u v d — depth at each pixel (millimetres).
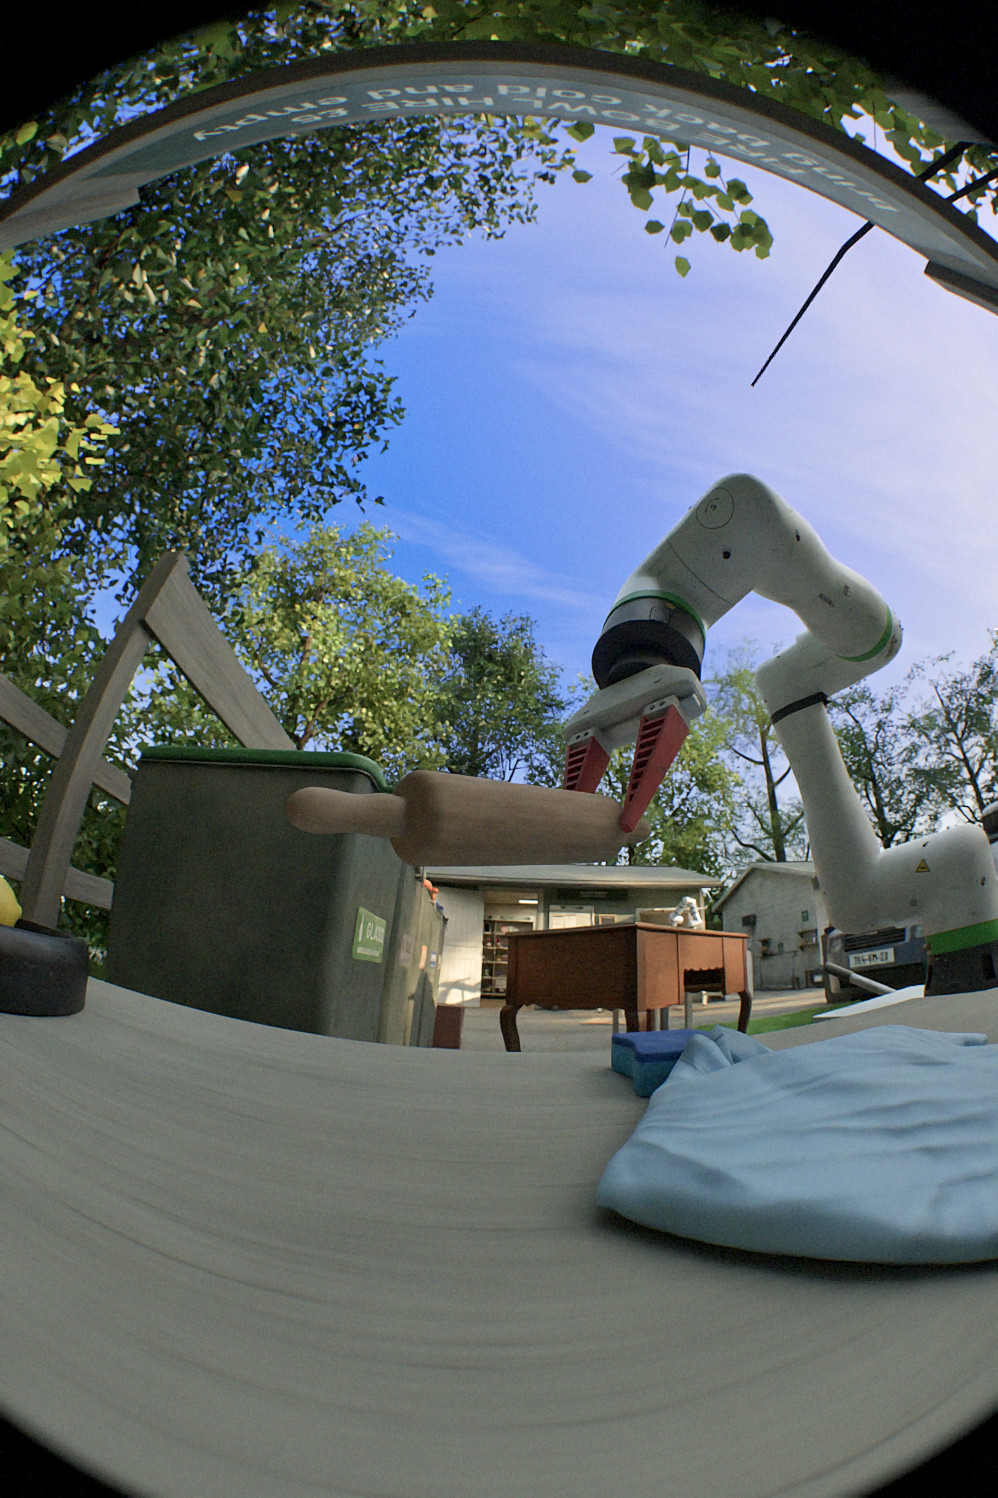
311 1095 187
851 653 532
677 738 292
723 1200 70
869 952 2796
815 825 665
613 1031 3432
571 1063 320
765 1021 3552
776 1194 65
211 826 770
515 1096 224
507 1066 308
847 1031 301
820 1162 69
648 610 370
